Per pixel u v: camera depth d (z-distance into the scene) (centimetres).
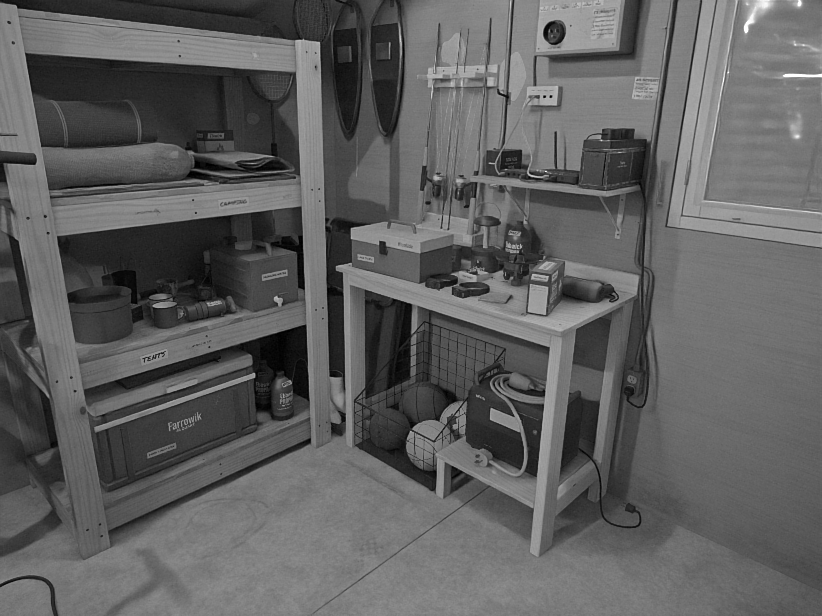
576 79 210.4
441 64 250.0
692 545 210.2
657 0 186.5
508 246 228.5
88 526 196.6
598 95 206.1
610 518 223.5
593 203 216.1
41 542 206.1
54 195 172.5
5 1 179.4
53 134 186.3
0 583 188.2
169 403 217.8
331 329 317.3
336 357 315.1
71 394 182.8
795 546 193.2
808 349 178.4
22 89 155.8
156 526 215.0
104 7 175.7
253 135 273.6
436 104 256.4
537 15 204.3
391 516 222.5
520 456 214.4
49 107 186.2
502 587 190.1
